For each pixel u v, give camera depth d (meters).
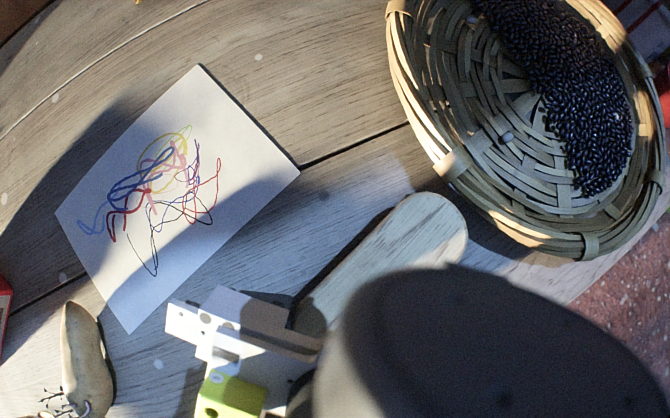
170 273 0.277
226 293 0.185
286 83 0.299
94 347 0.241
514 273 0.274
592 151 0.273
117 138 0.295
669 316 0.924
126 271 0.277
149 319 0.271
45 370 0.262
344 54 0.303
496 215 0.239
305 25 0.309
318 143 0.291
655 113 0.257
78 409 0.214
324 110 0.295
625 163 0.272
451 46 0.297
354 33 0.307
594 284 0.963
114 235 0.281
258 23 0.310
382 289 0.052
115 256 0.279
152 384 0.263
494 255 0.277
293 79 0.300
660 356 0.904
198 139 0.293
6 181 0.292
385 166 0.288
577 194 0.277
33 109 0.306
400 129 0.293
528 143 0.280
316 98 0.297
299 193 0.286
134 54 0.309
